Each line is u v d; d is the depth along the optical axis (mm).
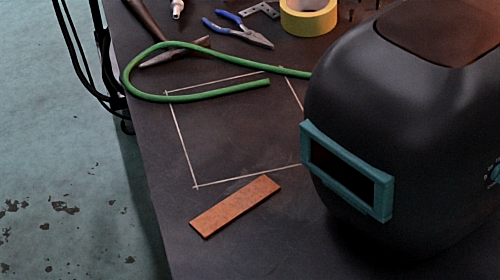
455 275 1056
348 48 1023
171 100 1434
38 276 2265
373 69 983
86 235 2350
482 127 928
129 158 2569
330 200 1102
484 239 1091
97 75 2946
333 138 1020
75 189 2507
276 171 1262
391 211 991
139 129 1401
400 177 952
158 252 2249
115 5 1729
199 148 1335
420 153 929
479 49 954
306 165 1089
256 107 1388
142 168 2522
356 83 989
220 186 1260
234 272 1127
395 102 946
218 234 1186
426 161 930
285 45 1507
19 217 2459
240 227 1188
